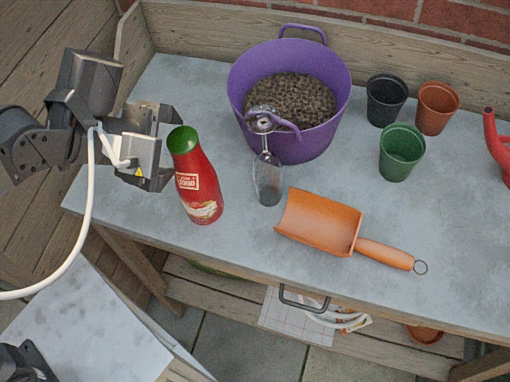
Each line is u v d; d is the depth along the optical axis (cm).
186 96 94.1
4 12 64.9
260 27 86.6
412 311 63.7
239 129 87.2
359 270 68.4
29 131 36.4
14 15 67.4
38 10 73.0
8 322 158.6
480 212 71.7
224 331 151.2
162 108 51.5
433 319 62.7
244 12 84.5
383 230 71.8
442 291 64.8
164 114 52.0
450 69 77.8
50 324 68.2
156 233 75.7
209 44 95.8
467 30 72.2
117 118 49.2
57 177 91.1
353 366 139.9
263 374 141.6
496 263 66.1
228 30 90.3
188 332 152.0
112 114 91.4
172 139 60.0
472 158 78.2
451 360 113.2
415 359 114.9
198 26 92.0
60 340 66.5
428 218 72.2
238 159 83.0
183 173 63.0
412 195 75.0
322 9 81.0
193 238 74.5
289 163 80.0
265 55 83.9
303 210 73.9
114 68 42.4
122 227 77.1
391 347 117.6
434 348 115.8
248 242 73.1
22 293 30.7
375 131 83.8
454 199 73.7
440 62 77.4
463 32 72.9
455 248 68.5
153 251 153.0
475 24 70.5
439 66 78.3
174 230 75.7
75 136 43.3
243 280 132.9
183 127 61.2
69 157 44.2
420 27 76.0
